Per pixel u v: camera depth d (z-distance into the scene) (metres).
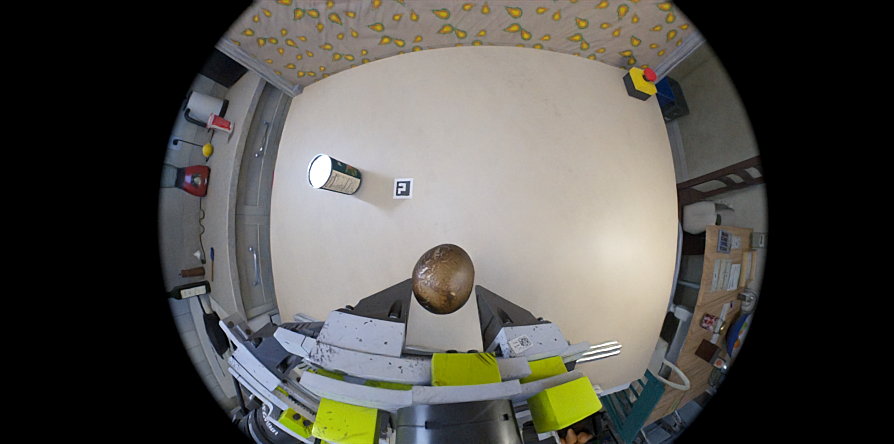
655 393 0.259
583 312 0.317
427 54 0.353
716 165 0.539
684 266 0.835
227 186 0.345
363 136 0.364
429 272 0.122
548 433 0.147
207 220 0.374
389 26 0.265
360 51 0.324
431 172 0.348
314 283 0.376
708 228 0.352
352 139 0.367
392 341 0.072
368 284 0.359
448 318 0.343
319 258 0.373
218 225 0.354
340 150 0.370
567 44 0.291
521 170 0.332
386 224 0.356
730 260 0.313
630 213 0.309
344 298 0.366
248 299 0.414
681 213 0.614
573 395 0.054
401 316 0.090
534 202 0.330
